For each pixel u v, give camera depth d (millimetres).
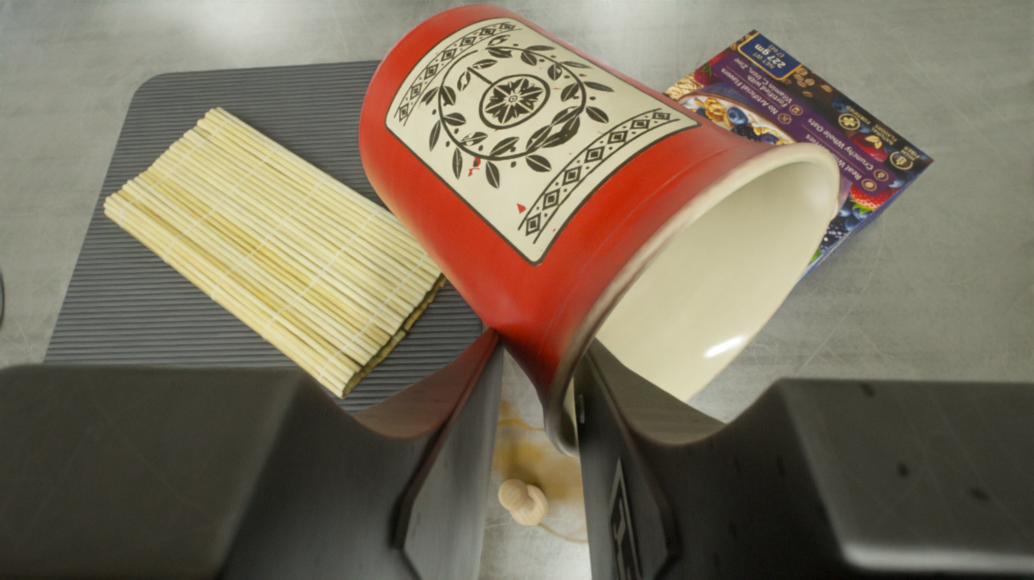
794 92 354
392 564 54
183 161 425
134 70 488
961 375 338
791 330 357
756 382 345
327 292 378
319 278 382
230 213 407
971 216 378
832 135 340
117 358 378
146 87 472
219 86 467
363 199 402
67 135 464
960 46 434
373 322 367
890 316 355
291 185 413
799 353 350
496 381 130
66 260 417
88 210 433
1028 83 416
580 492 328
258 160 423
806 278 369
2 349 392
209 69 482
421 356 363
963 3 450
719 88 360
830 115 346
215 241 398
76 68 494
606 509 92
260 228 400
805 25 453
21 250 423
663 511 56
